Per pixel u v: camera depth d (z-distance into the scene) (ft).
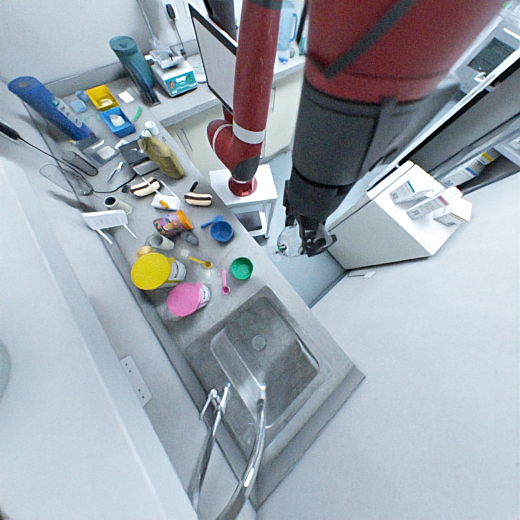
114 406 0.402
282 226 5.631
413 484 0.957
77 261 1.464
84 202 2.099
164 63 2.611
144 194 2.286
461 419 1.041
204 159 4.181
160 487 0.377
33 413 0.385
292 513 1.209
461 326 1.508
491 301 1.515
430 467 0.967
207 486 1.171
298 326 1.984
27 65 2.388
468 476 0.861
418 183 2.539
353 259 4.496
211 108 3.284
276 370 2.313
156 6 2.685
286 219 0.902
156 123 2.781
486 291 1.625
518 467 0.793
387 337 1.969
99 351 0.453
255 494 1.441
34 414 0.384
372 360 1.842
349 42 0.184
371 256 3.824
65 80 2.673
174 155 2.089
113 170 2.443
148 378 1.320
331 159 0.317
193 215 2.327
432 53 0.174
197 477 0.967
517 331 1.215
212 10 0.994
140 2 2.321
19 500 0.343
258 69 0.908
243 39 0.836
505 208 2.510
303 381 1.907
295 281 5.096
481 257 2.026
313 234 0.701
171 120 2.909
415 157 6.373
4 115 1.908
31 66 2.413
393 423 1.252
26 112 2.370
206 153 4.073
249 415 1.694
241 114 1.137
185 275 2.071
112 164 2.473
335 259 5.420
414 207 2.692
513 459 0.818
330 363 1.903
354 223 3.610
